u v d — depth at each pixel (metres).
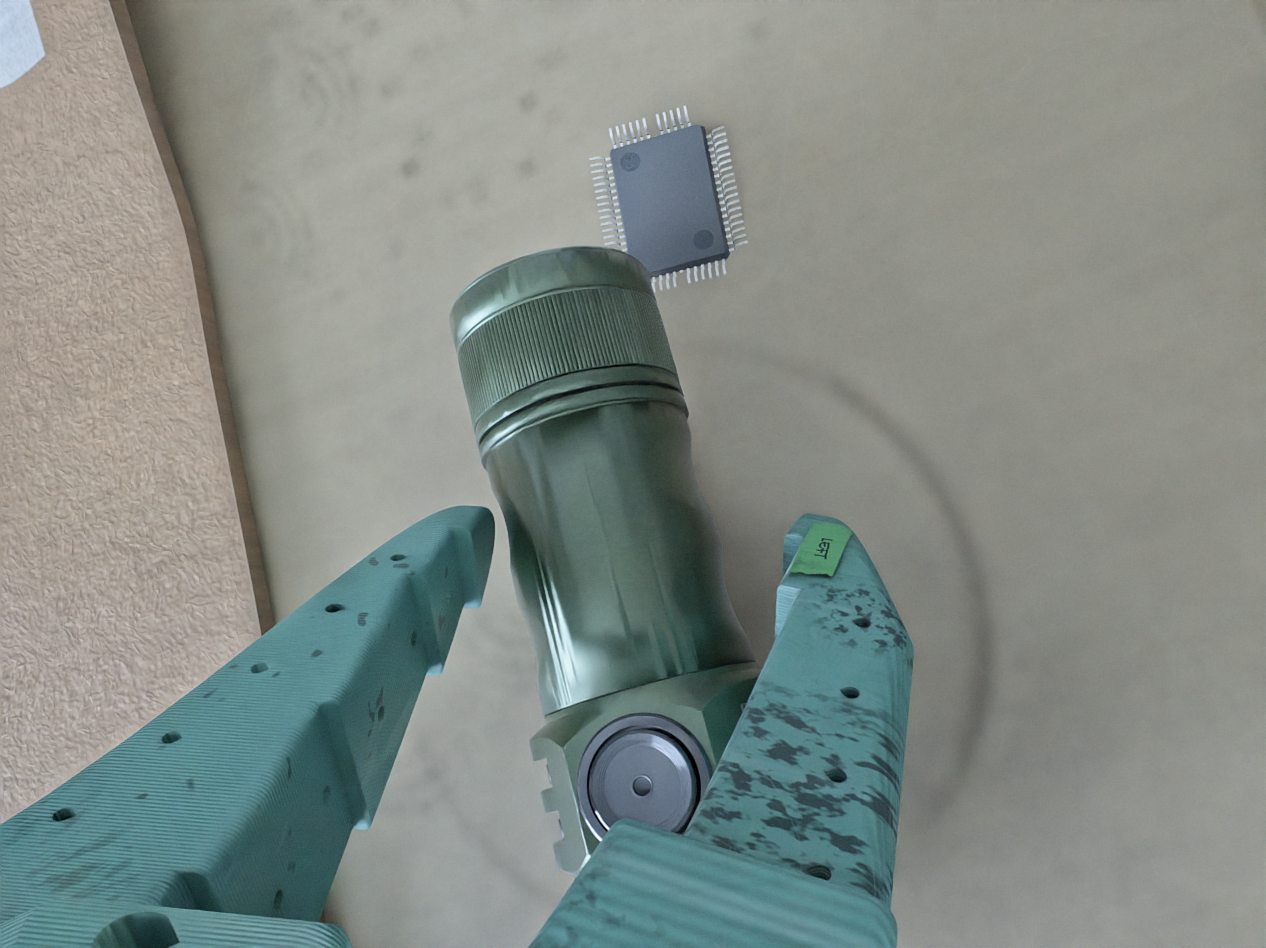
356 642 0.099
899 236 0.140
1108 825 0.126
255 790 0.083
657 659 0.109
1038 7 0.139
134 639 0.157
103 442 0.163
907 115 0.142
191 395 0.159
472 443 0.152
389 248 0.160
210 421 0.158
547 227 0.154
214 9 0.174
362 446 0.157
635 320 0.122
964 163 0.139
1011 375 0.135
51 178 0.168
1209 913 0.122
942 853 0.130
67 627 0.161
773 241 0.145
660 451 0.118
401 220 0.160
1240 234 0.130
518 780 0.145
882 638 0.097
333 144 0.165
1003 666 0.131
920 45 0.143
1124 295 0.132
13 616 0.163
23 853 0.076
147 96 0.165
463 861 0.145
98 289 0.167
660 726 0.107
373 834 0.149
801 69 0.147
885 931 0.058
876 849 0.076
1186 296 0.130
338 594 0.106
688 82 0.151
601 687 0.110
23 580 0.164
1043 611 0.130
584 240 0.152
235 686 0.094
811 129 0.145
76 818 0.080
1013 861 0.128
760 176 0.146
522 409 0.118
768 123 0.147
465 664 0.149
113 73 0.163
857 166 0.143
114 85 0.164
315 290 0.162
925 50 0.142
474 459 0.152
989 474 0.134
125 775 0.084
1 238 0.171
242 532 0.155
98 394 0.164
